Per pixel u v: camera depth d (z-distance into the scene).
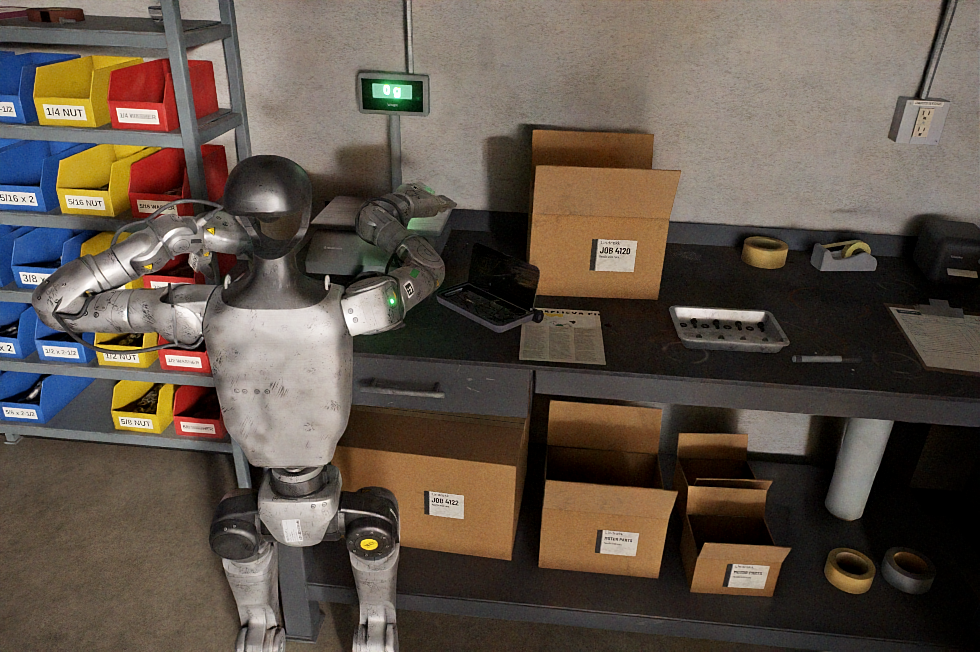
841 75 1.830
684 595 1.802
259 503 1.228
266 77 1.966
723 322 1.596
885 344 1.538
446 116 1.968
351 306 1.089
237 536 1.263
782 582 1.850
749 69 1.844
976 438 2.257
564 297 1.697
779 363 1.451
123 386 2.185
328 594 1.808
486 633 1.927
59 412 2.235
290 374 1.090
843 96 1.851
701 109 1.898
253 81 1.974
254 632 1.422
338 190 2.090
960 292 1.794
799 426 2.297
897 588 1.841
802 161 1.933
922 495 2.365
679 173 1.522
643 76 1.875
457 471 1.781
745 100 1.878
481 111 1.953
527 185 2.032
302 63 1.941
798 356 1.452
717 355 1.473
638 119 1.924
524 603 1.765
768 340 1.529
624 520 1.775
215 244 1.203
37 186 1.964
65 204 1.851
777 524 2.039
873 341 1.548
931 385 1.394
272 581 1.400
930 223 1.860
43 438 2.608
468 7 1.840
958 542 2.286
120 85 1.763
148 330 1.092
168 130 1.737
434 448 1.801
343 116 1.994
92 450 2.560
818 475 2.238
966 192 1.929
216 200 1.993
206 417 2.185
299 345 1.069
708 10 1.792
